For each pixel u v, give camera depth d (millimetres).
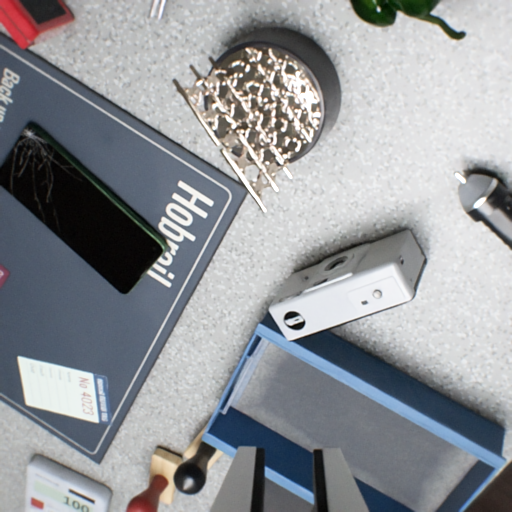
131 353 779
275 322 673
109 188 696
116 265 720
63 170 693
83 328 786
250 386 743
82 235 719
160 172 670
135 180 683
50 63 660
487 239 602
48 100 675
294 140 578
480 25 533
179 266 710
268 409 748
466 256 614
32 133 687
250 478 159
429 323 653
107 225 703
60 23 616
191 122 642
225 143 512
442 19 504
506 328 631
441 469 711
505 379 653
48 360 824
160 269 719
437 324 651
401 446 715
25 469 928
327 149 612
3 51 668
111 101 658
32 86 674
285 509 807
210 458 771
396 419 703
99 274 733
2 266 784
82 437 862
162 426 817
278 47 549
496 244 601
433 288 637
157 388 794
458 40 495
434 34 546
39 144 689
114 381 806
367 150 602
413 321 657
